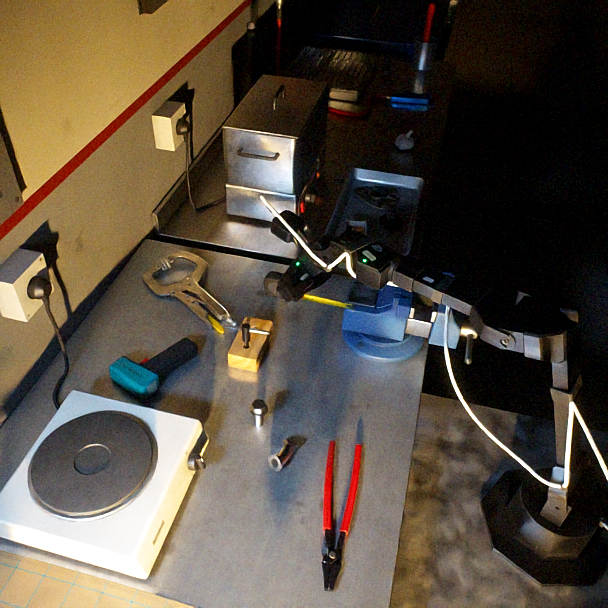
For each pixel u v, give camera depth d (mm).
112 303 1313
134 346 1221
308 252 1017
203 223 1572
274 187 1488
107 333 1246
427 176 1766
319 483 1002
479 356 2437
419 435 1173
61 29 1025
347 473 1016
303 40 2635
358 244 961
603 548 1004
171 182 1584
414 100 2115
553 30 5312
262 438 1065
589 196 3333
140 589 871
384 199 1650
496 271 2837
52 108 1043
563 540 947
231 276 1387
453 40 5083
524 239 3028
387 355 1196
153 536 880
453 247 2968
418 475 1108
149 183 1461
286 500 978
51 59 1015
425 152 1871
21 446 1043
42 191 1062
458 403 1232
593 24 5450
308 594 870
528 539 990
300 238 1026
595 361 2429
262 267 1413
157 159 1477
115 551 840
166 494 912
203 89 1669
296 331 1261
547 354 808
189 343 1185
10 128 951
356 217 1604
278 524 948
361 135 1945
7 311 1011
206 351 1214
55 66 1029
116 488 899
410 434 1077
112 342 1228
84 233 1222
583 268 2866
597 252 2961
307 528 944
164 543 922
